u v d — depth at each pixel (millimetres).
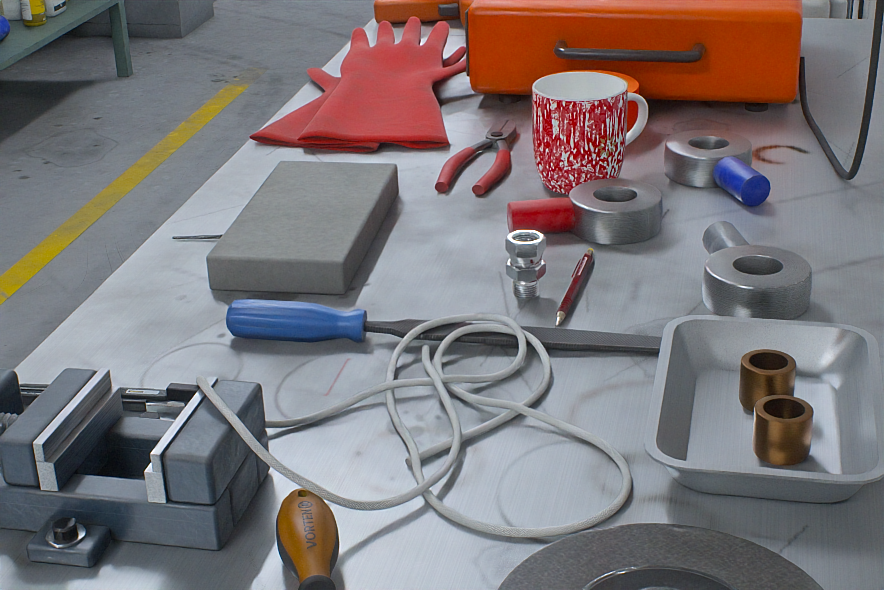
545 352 993
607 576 762
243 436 806
